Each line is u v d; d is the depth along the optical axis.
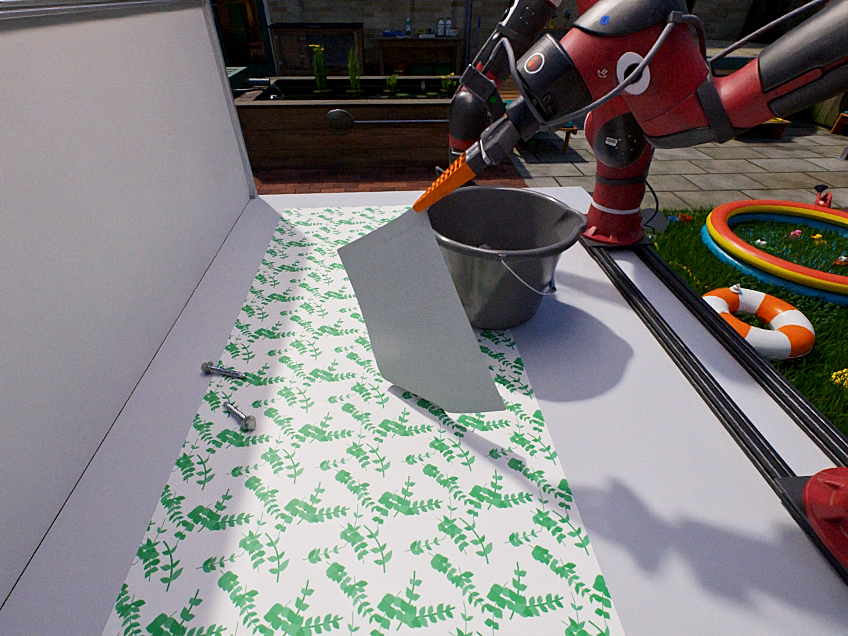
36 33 0.645
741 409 0.807
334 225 1.415
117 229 0.813
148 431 0.762
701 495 0.671
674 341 0.915
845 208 3.336
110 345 0.778
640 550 0.605
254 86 4.265
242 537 0.616
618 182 1.174
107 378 0.766
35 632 0.525
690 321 1.019
